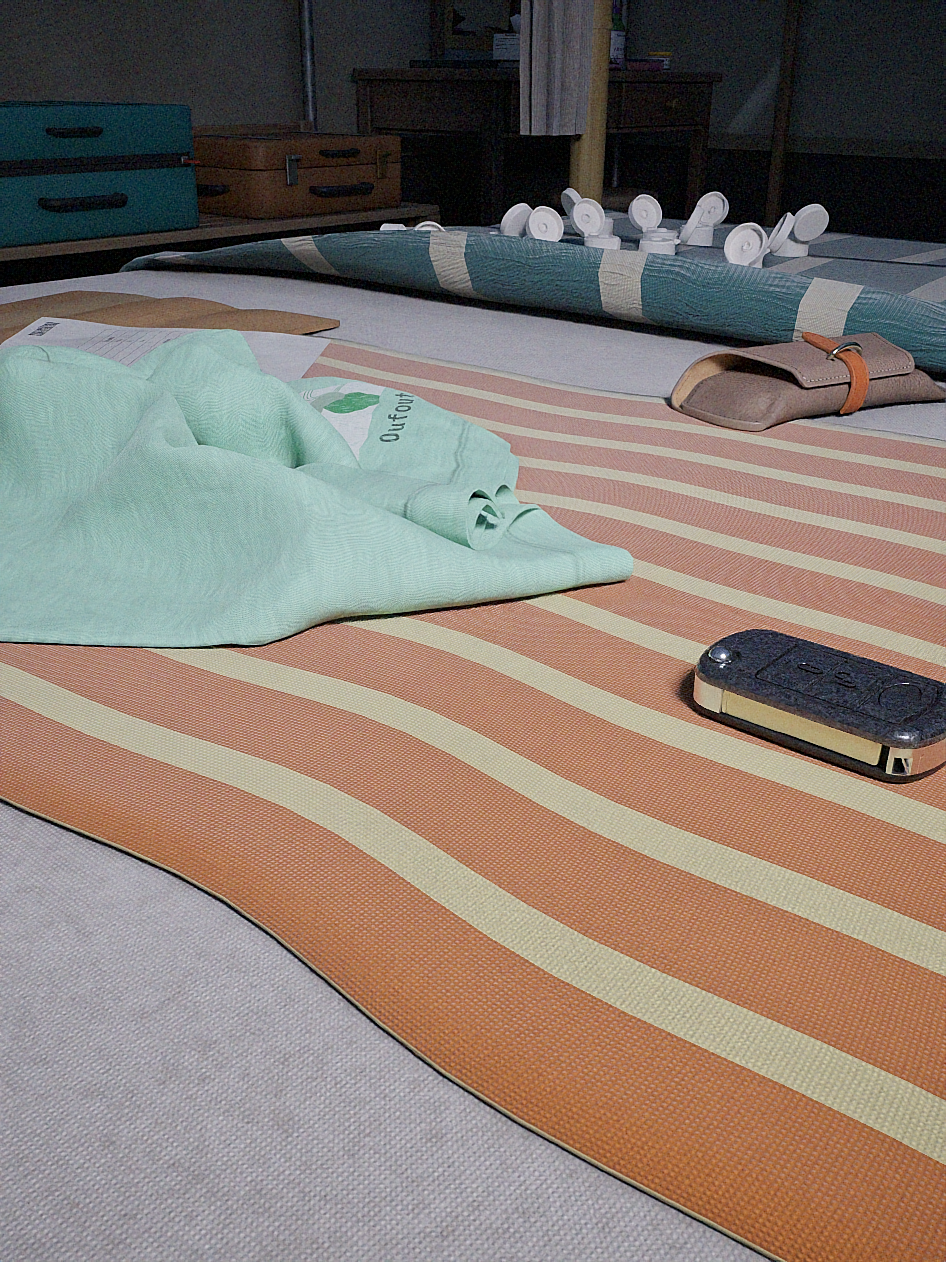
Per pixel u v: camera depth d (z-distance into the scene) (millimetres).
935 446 621
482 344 866
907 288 1084
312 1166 211
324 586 401
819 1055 233
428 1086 228
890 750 319
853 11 3447
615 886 282
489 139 2886
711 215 1381
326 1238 197
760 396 652
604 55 1703
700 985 251
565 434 638
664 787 321
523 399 705
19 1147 214
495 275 949
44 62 2533
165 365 548
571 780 324
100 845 299
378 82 3070
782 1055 233
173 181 2260
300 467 523
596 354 837
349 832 300
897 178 3514
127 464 454
